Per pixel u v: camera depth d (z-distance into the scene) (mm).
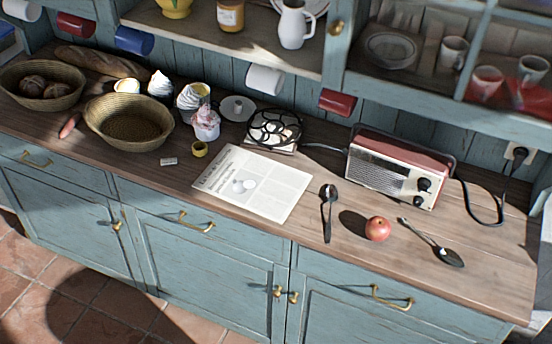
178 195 1500
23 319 2138
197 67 1795
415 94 1138
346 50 1136
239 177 1520
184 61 1801
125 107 1687
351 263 1397
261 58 1278
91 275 2288
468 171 1572
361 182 1499
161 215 1647
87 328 2119
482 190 1521
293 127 1647
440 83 1226
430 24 1343
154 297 2223
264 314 1822
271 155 1596
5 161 1851
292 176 1529
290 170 1545
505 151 1457
